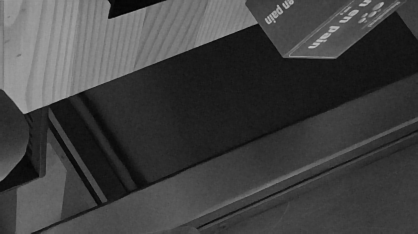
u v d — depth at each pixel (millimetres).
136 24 646
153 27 660
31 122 1820
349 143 823
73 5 589
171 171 1851
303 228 847
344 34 695
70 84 676
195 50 1527
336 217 854
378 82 1152
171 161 1828
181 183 790
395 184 873
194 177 794
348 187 866
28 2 563
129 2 580
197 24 687
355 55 1167
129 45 666
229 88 1488
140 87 1791
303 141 818
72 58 645
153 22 654
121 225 772
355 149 825
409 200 869
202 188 791
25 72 632
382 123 834
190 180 792
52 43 616
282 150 812
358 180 869
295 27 672
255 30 1341
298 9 670
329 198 859
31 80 645
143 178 2003
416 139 877
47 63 635
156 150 1868
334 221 853
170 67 1637
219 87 1515
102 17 617
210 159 801
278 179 804
